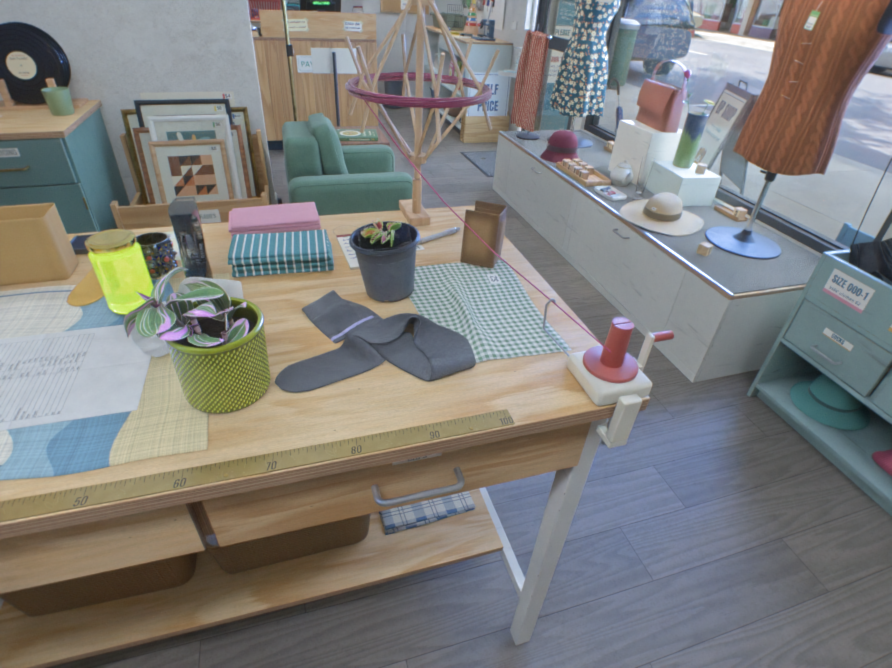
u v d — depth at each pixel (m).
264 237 0.972
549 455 0.769
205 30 2.186
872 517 1.622
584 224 2.793
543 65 3.260
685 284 2.111
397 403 0.680
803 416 1.895
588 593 1.375
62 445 0.587
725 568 1.454
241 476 0.566
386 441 0.621
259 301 0.865
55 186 1.877
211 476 0.564
